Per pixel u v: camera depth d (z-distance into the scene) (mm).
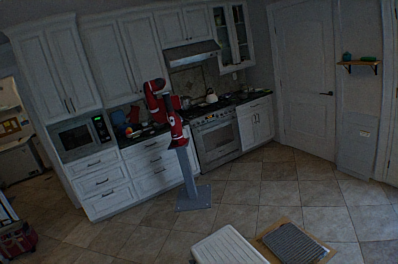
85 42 2308
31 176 4353
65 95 2101
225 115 3006
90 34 2309
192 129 2812
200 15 2830
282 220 2054
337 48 2146
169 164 2819
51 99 2051
